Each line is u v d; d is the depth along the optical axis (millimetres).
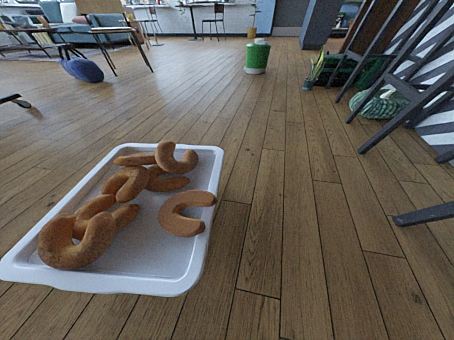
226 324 356
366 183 643
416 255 451
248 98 1302
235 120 1037
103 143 868
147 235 323
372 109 925
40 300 390
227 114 1100
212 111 1137
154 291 237
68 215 290
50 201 599
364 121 1006
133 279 248
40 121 1061
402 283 405
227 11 4329
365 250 462
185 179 397
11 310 378
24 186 654
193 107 1190
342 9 3903
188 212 357
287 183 648
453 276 415
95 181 416
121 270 275
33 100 1330
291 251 463
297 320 359
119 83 1635
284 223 525
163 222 306
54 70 2069
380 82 759
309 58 2406
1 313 374
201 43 3808
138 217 354
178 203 329
